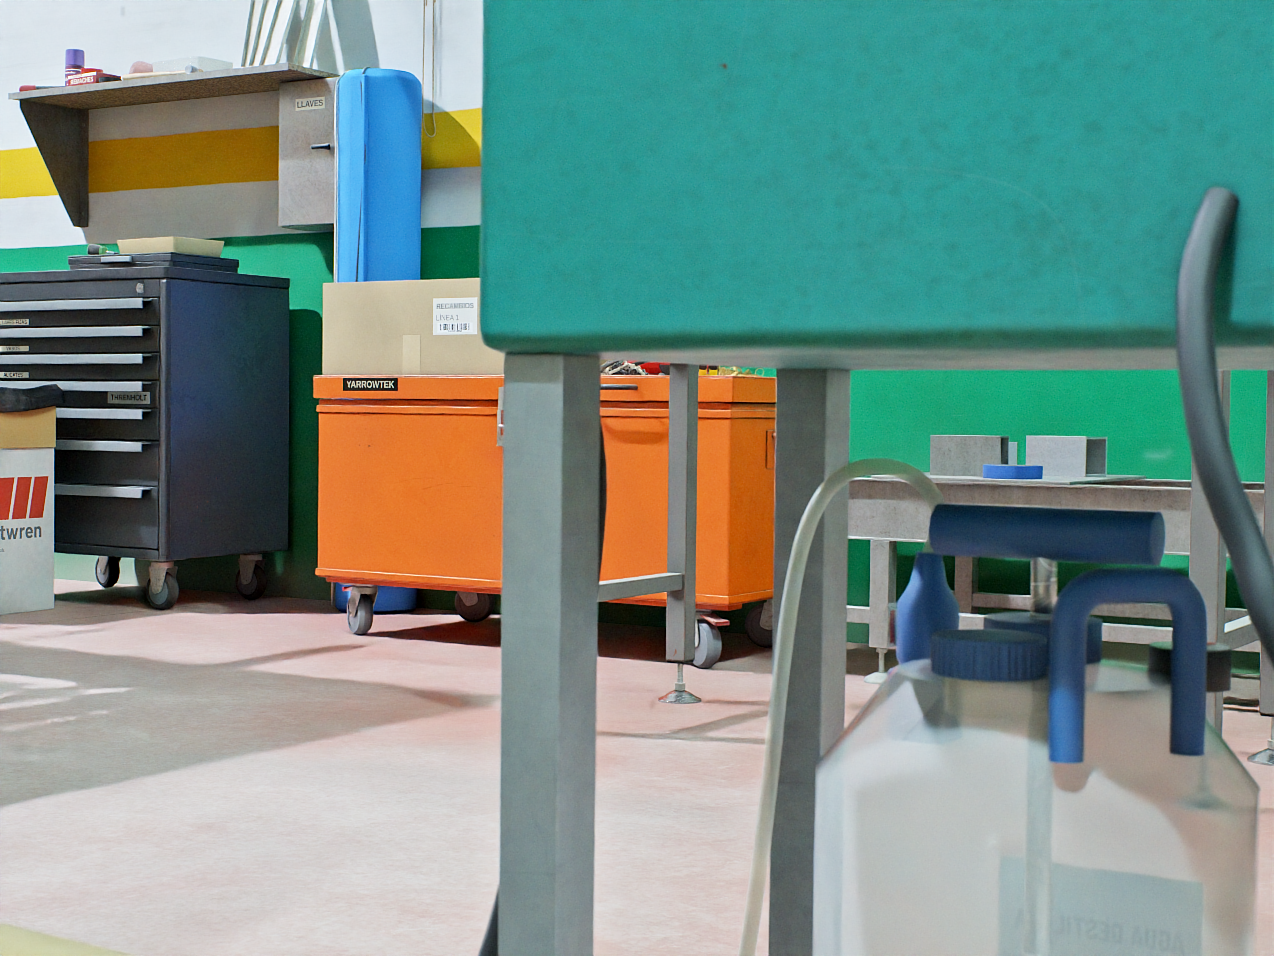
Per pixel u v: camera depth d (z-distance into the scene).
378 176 4.848
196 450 4.927
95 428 4.962
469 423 4.197
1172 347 0.659
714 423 3.880
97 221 5.654
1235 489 0.600
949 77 0.690
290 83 5.092
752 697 3.549
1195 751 0.765
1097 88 0.662
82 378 4.982
